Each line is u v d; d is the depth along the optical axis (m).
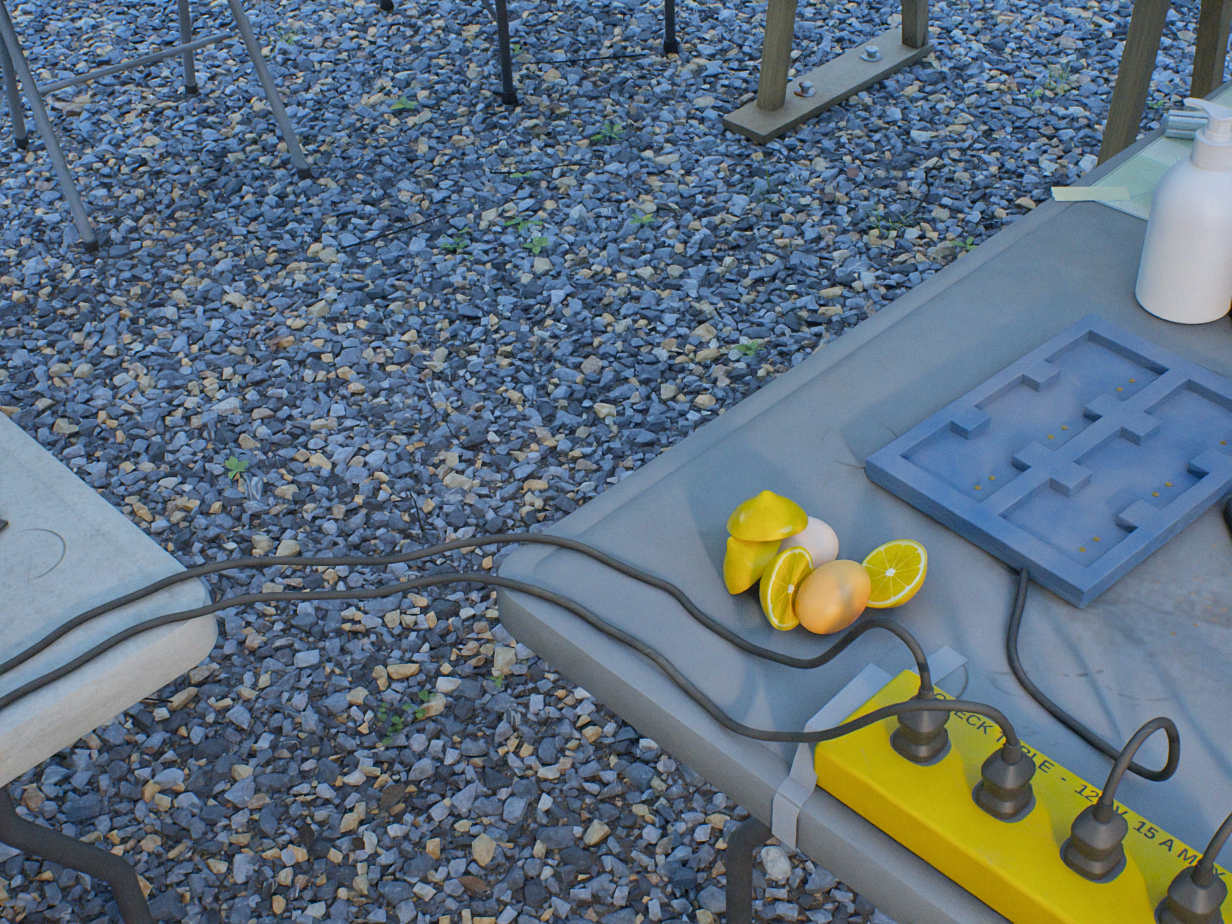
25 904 1.889
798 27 3.539
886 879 0.986
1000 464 1.243
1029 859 0.941
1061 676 1.095
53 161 2.906
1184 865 0.934
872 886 1.001
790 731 1.067
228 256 2.926
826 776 1.017
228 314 2.771
